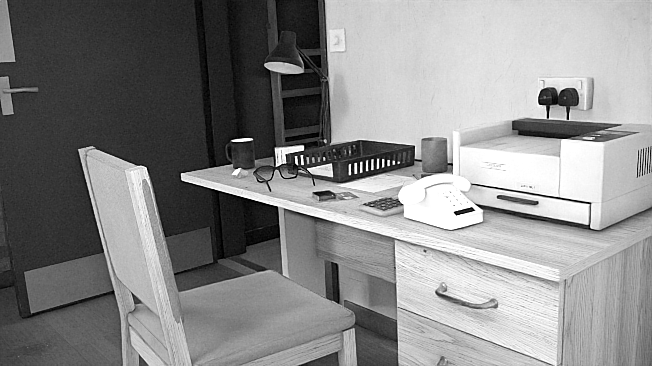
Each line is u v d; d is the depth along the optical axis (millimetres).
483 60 1959
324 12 2472
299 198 1719
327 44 2501
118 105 3016
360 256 2292
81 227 2979
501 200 1457
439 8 2053
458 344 1346
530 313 1192
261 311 1642
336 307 1643
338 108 2518
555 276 1114
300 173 2005
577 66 1729
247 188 1873
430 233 1350
